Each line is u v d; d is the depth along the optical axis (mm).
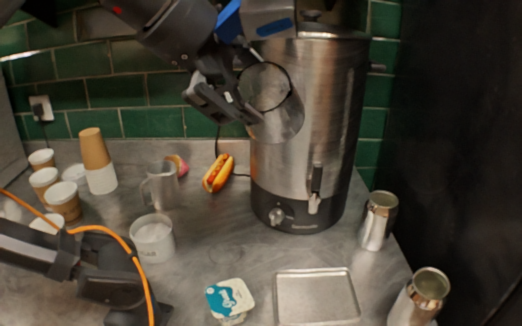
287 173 516
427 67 540
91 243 327
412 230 604
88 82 730
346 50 416
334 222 592
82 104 759
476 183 396
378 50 703
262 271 493
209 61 272
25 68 696
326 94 442
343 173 535
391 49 700
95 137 642
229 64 299
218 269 494
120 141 803
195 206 663
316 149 486
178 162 743
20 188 688
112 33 671
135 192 706
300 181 517
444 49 472
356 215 634
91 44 681
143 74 728
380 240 507
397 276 467
